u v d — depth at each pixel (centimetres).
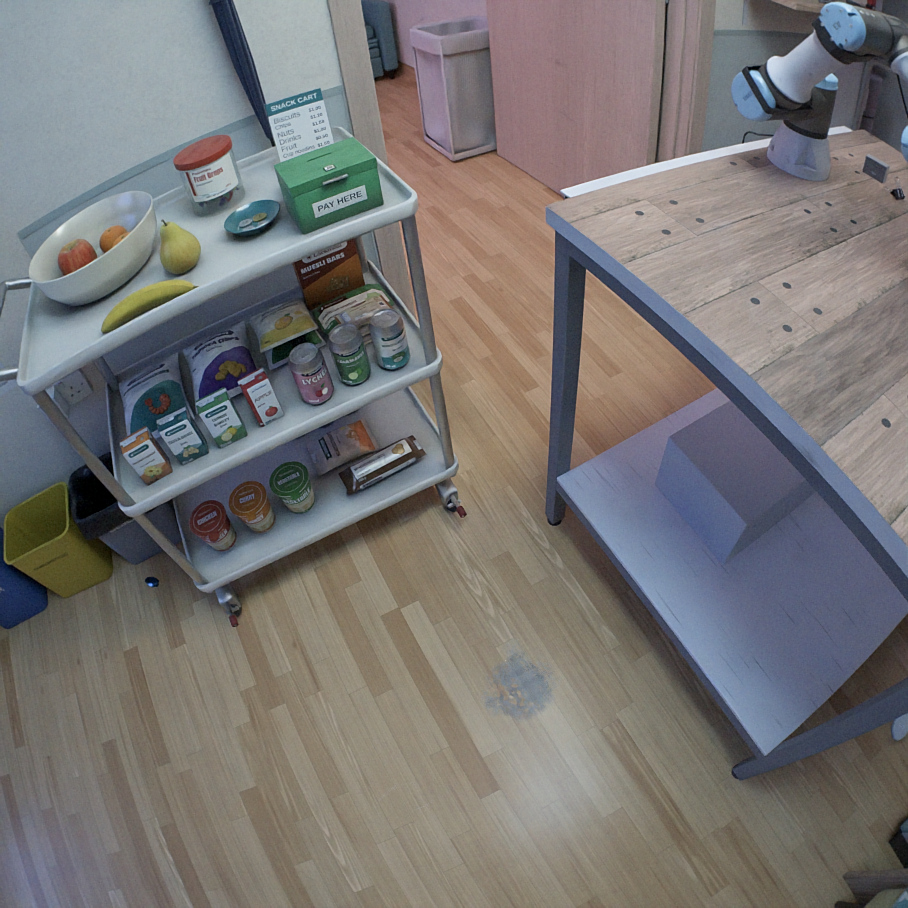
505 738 122.5
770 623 108.6
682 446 115.0
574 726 122.6
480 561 148.7
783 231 77.6
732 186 85.5
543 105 216.8
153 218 86.9
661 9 138.8
